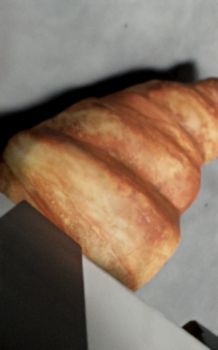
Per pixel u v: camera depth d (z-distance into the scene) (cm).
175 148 19.9
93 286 10.6
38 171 18.1
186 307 29.3
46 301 5.8
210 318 30.7
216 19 22.3
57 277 7.3
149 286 27.2
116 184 18.4
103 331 9.4
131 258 19.4
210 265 28.7
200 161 21.3
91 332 9.1
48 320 5.3
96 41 20.2
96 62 20.5
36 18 18.7
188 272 28.1
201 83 21.2
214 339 17.4
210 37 22.6
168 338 11.2
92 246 18.8
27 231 8.6
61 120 19.2
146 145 19.2
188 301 29.1
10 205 10.9
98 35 20.1
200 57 22.8
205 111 20.5
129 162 19.0
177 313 29.1
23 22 18.5
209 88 21.1
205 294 29.6
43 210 18.5
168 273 27.4
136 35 20.9
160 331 11.2
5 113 19.6
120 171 18.6
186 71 22.7
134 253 19.3
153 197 19.3
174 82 20.7
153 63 21.8
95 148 18.6
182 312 29.3
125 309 10.8
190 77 23.0
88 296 10.1
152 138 19.4
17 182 18.6
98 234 18.7
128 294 11.5
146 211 19.0
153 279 27.1
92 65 20.5
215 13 22.2
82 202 18.2
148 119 19.7
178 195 20.5
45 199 18.2
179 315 29.2
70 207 18.3
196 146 20.8
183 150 20.2
